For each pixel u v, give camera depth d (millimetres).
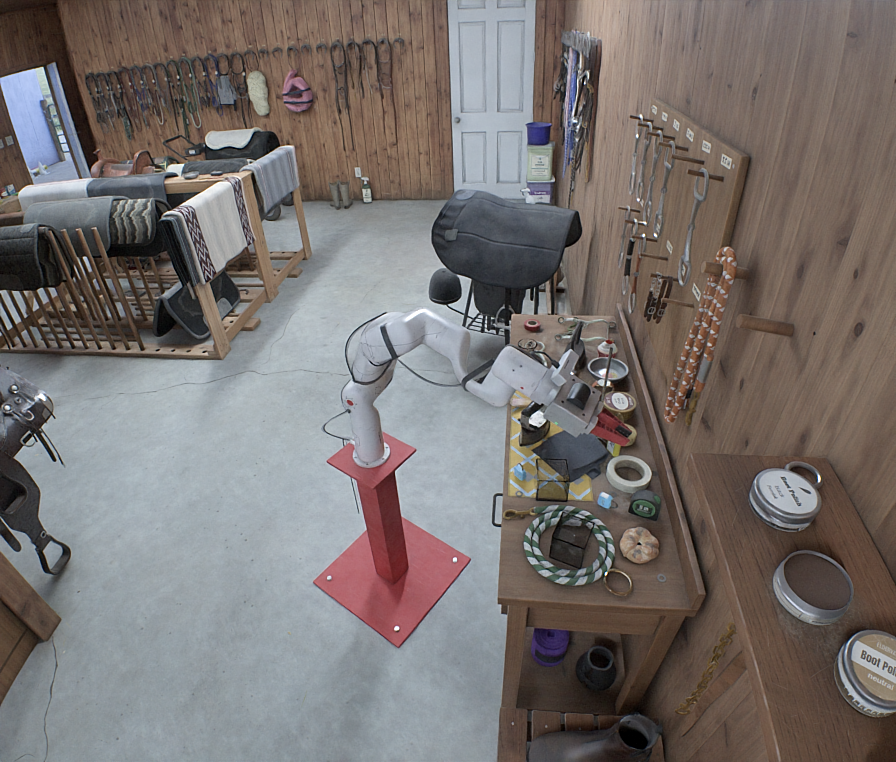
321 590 2076
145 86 5838
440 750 1577
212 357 3520
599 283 2611
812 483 609
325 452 2740
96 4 5273
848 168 601
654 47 1560
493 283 2781
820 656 436
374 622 1944
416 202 6256
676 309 1281
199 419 3007
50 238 3105
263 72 5640
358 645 1882
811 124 684
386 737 1614
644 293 1611
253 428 2923
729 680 700
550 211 2706
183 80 5746
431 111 5715
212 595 2062
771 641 454
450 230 2855
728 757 830
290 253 4973
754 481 584
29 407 2042
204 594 2065
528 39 5159
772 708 404
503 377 1087
